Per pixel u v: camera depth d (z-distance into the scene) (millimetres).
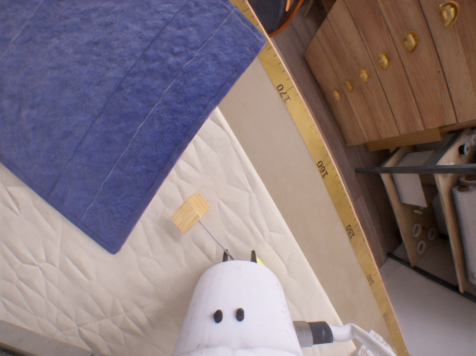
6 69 90
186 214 97
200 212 98
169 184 120
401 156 975
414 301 964
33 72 93
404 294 1039
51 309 110
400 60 561
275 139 132
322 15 1045
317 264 149
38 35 93
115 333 120
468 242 680
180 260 125
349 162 1168
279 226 137
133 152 110
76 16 96
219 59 116
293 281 144
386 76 640
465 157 681
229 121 125
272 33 456
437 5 395
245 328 50
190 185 122
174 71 110
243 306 59
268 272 86
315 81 1073
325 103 1098
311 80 1067
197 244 127
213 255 129
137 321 123
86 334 116
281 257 140
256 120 128
